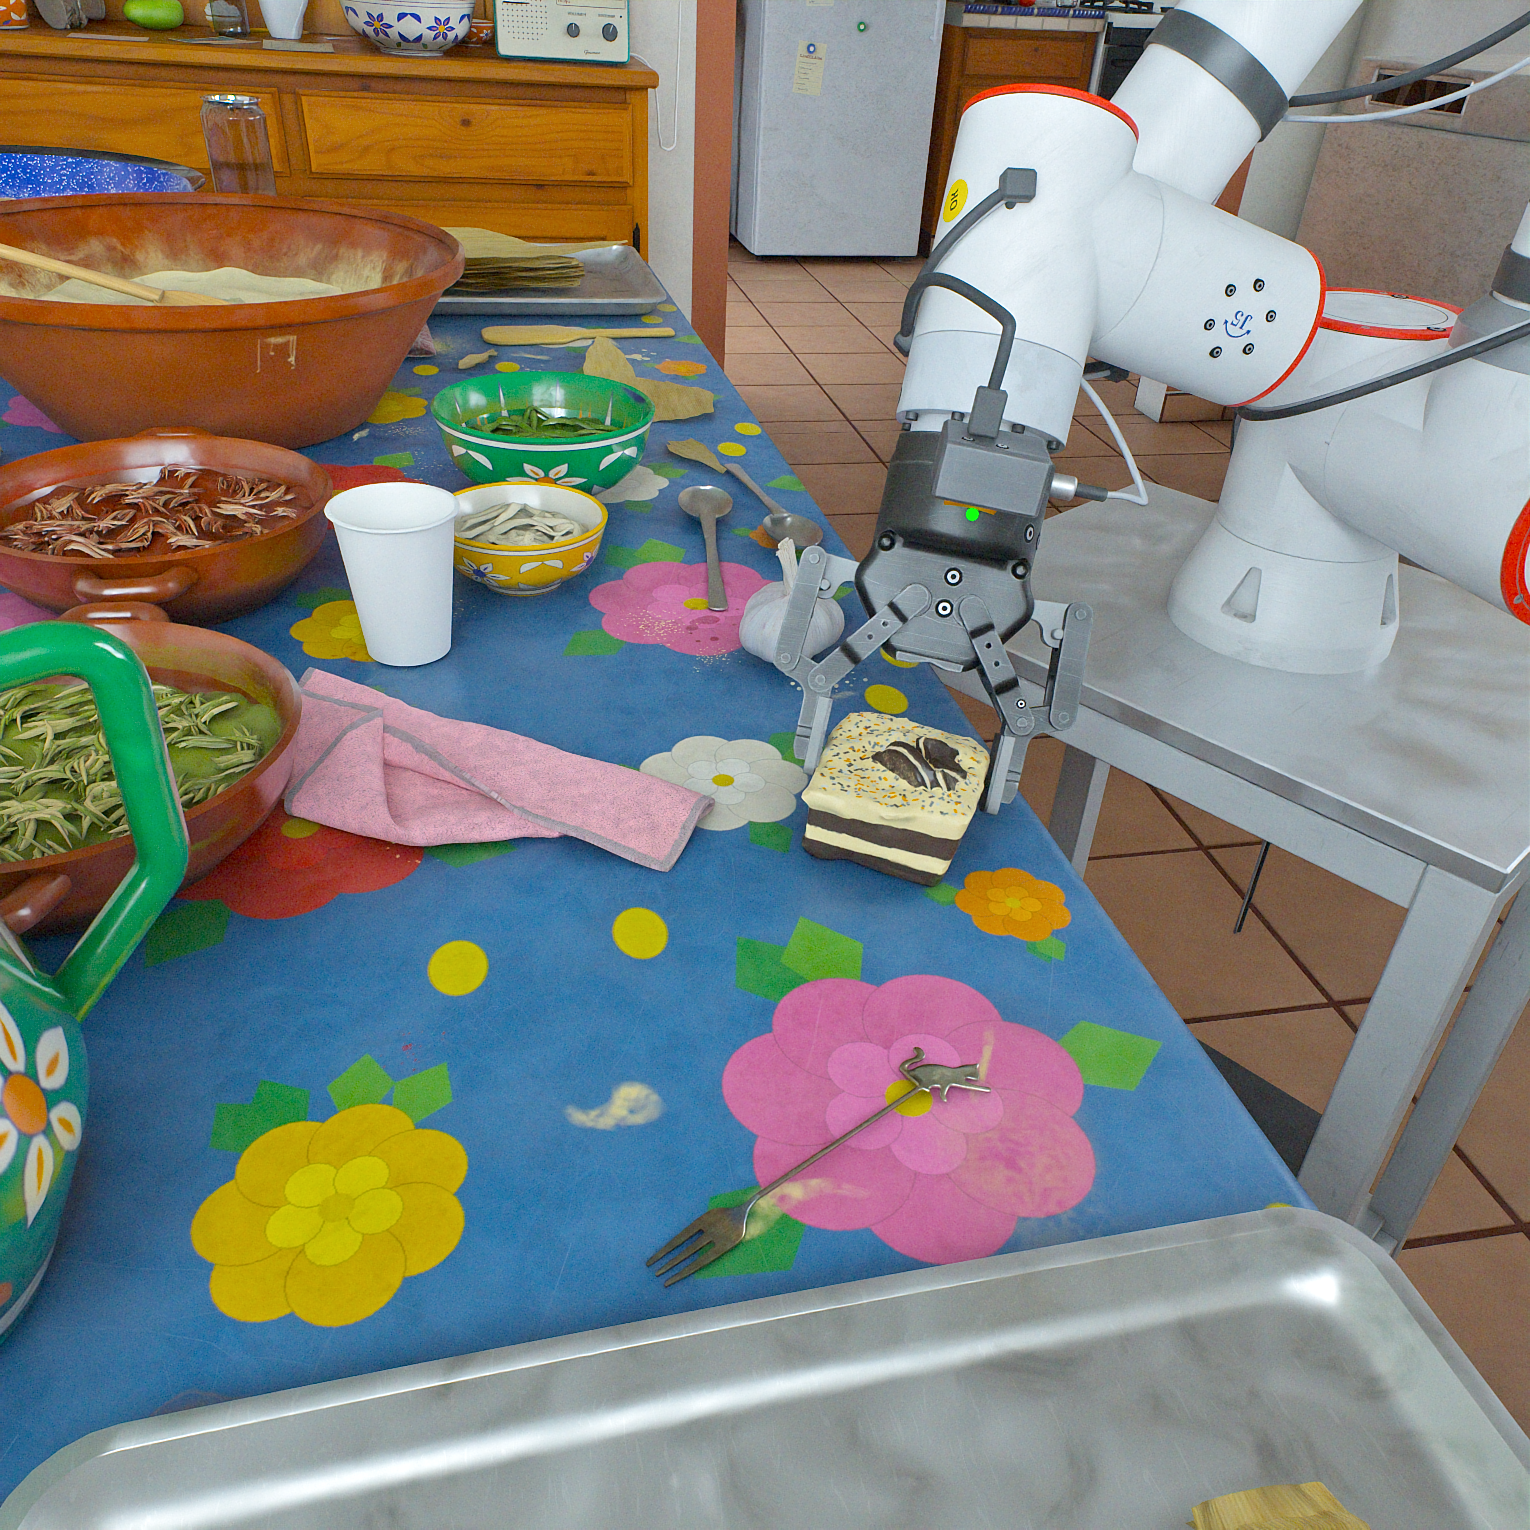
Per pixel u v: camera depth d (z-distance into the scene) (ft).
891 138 16.564
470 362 3.982
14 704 1.937
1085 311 1.825
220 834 1.663
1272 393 2.589
